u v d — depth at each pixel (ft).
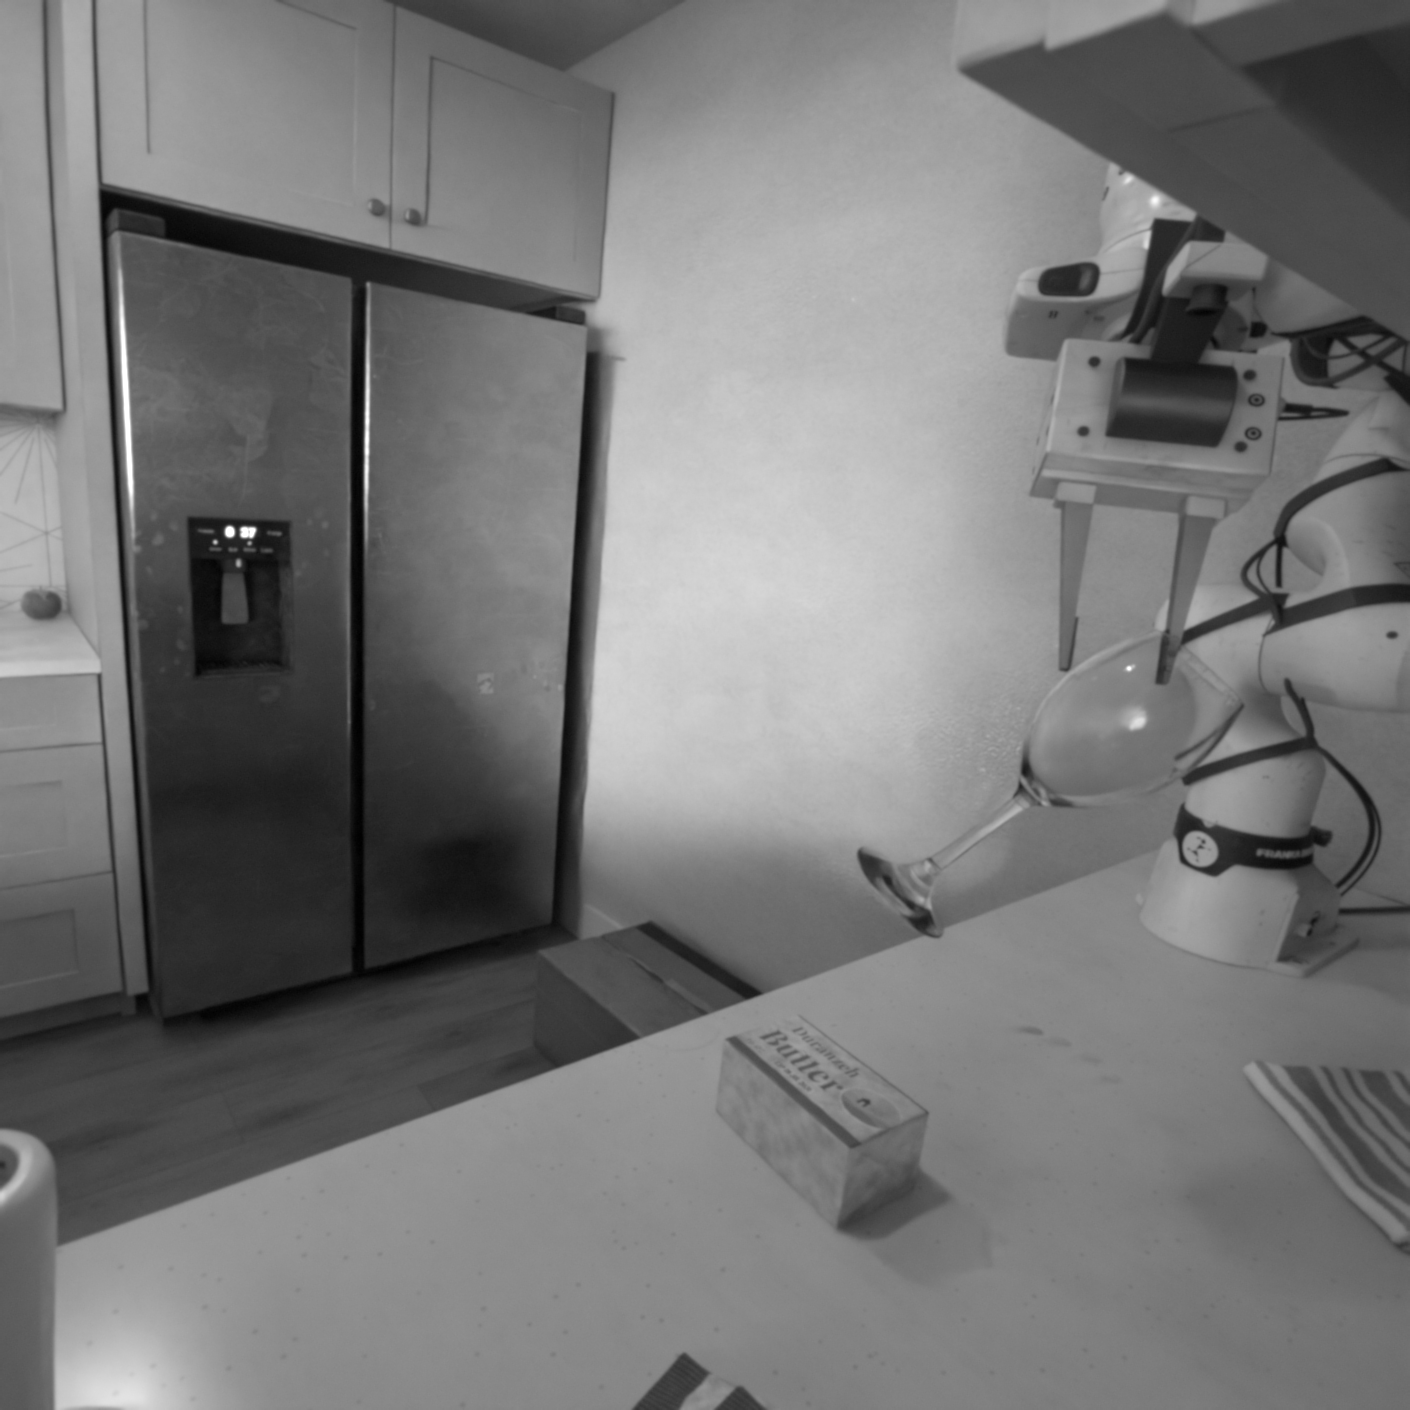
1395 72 0.555
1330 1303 1.592
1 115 5.502
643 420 6.974
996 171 4.532
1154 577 4.116
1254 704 2.868
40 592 6.777
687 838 7.002
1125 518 4.194
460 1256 1.543
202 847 6.058
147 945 6.461
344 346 5.808
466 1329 1.409
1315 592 2.693
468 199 6.456
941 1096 2.091
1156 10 0.405
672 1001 6.035
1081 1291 1.579
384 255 6.614
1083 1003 2.557
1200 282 1.394
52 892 5.934
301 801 6.397
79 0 4.832
